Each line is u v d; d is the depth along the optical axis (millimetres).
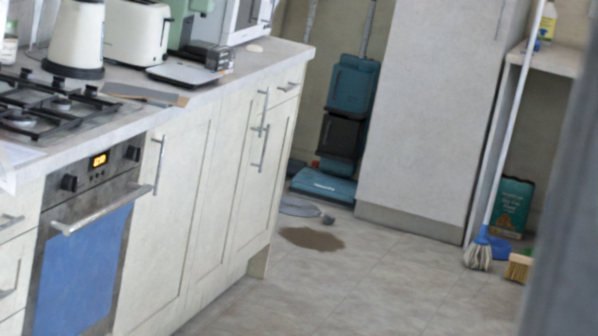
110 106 3676
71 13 3946
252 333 4880
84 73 3969
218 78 4282
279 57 4878
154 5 4249
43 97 3675
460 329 5311
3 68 3933
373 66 6641
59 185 3332
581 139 686
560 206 742
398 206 6340
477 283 5883
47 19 4394
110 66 4221
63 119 3498
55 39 3978
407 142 6273
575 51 6461
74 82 3932
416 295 5591
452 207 6269
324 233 6148
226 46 4444
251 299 5198
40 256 3331
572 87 6595
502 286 5908
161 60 4309
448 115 6197
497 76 6103
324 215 6271
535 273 752
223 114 4415
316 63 6934
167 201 4134
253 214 5081
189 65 4312
